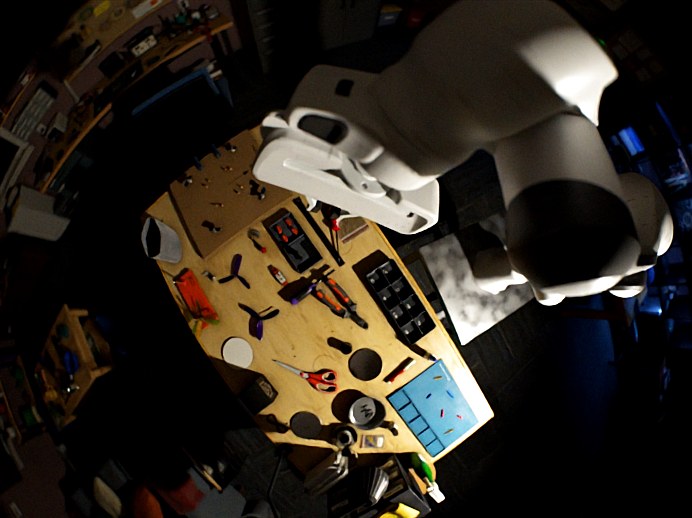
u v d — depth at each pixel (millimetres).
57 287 1248
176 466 1069
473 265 969
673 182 738
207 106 876
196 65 1152
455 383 835
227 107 1066
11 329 866
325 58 1567
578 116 99
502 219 987
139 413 1435
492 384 1799
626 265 99
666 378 1273
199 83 695
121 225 1385
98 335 1258
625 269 101
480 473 1820
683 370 1228
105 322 1113
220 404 1541
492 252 910
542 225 117
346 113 129
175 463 1072
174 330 1487
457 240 959
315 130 141
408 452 824
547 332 1867
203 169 692
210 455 1247
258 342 752
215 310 732
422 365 821
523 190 129
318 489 673
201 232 701
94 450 1278
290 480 1612
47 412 943
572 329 1915
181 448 1225
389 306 799
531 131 117
